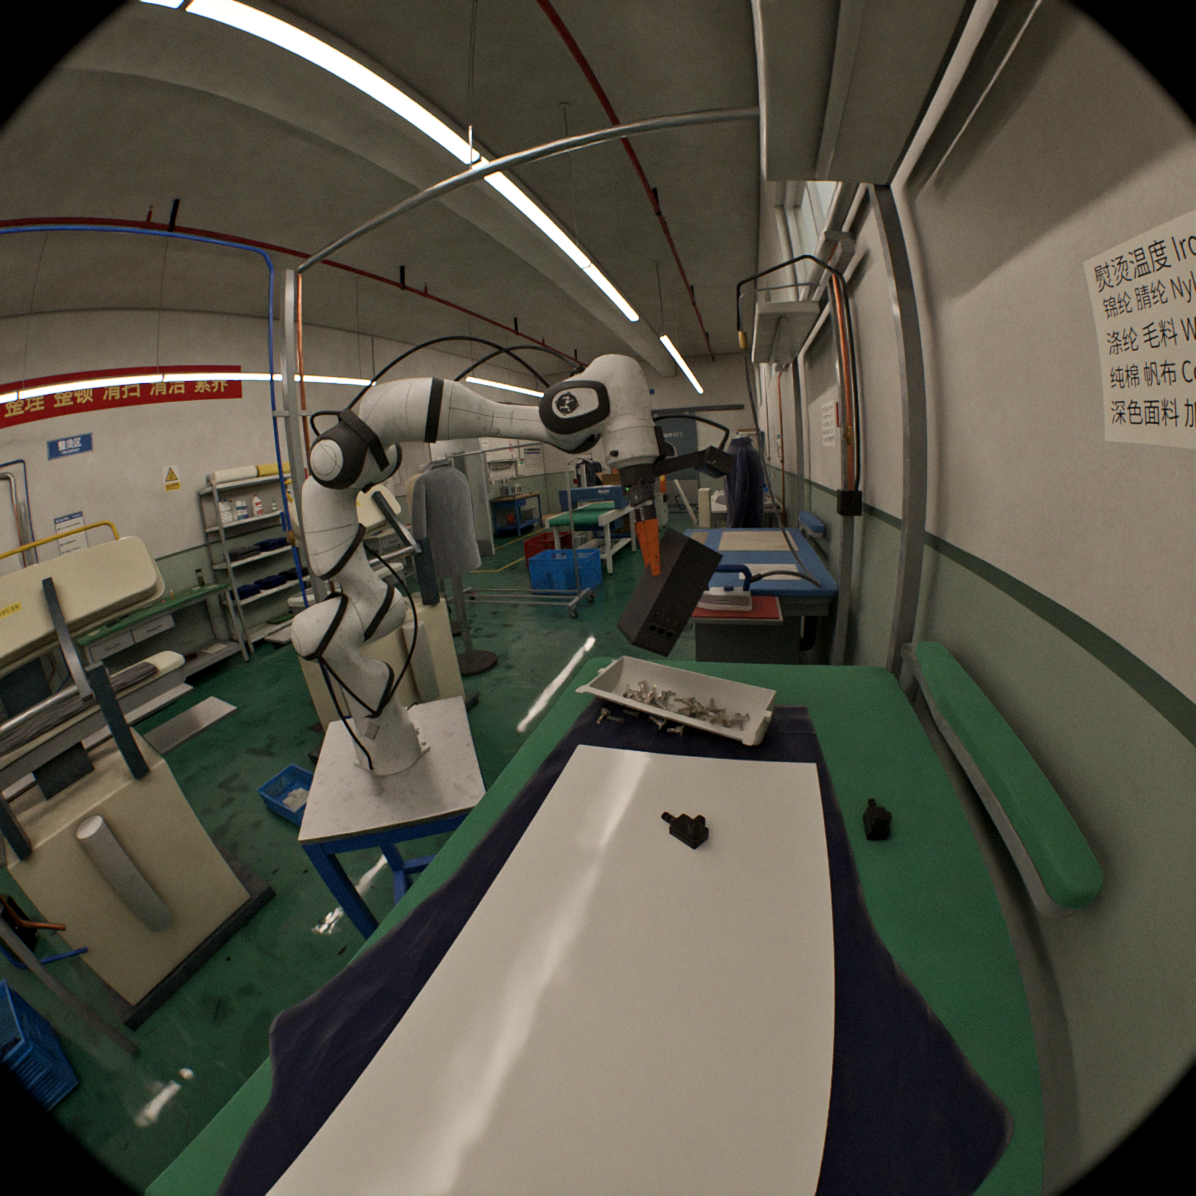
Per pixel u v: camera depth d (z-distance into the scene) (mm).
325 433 608
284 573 4332
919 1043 190
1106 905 164
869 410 1150
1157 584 188
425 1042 257
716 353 9195
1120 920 135
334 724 1042
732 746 693
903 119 293
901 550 788
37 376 1380
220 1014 636
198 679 3119
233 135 1036
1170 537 168
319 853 659
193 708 1194
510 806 601
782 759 641
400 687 2043
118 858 611
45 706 540
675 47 1144
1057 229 202
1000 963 226
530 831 550
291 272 1139
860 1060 198
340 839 673
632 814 570
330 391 4954
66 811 560
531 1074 236
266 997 767
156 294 2184
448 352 7274
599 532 8661
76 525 2092
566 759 705
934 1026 199
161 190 1094
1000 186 259
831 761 616
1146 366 155
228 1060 492
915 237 569
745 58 1167
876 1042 210
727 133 1941
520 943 381
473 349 7366
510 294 5000
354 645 775
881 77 224
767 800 560
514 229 2702
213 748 2106
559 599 4628
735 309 6066
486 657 3266
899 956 289
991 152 234
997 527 510
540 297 5249
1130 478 216
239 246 954
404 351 6207
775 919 377
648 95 1591
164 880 788
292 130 1251
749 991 301
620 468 680
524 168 2350
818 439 2080
